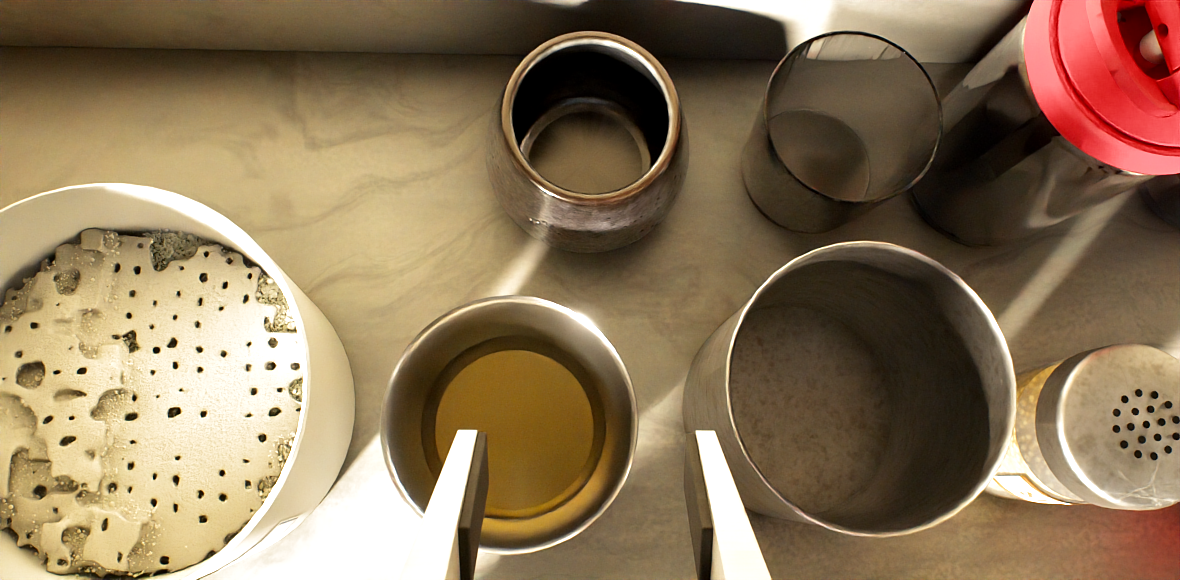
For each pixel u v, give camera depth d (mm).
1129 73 298
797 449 432
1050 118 328
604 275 444
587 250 419
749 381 436
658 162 385
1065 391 342
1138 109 314
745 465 330
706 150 458
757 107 463
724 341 349
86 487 343
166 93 449
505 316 396
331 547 416
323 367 352
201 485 350
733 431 324
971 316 338
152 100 448
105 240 362
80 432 345
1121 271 459
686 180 455
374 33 436
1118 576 432
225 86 451
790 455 431
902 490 379
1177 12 305
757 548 165
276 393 358
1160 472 335
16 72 447
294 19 422
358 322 434
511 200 406
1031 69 328
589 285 443
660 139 444
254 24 427
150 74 450
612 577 420
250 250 344
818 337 442
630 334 440
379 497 421
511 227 446
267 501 317
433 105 455
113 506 347
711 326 443
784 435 433
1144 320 455
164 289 362
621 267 446
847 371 439
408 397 391
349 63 456
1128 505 336
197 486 350
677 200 453
